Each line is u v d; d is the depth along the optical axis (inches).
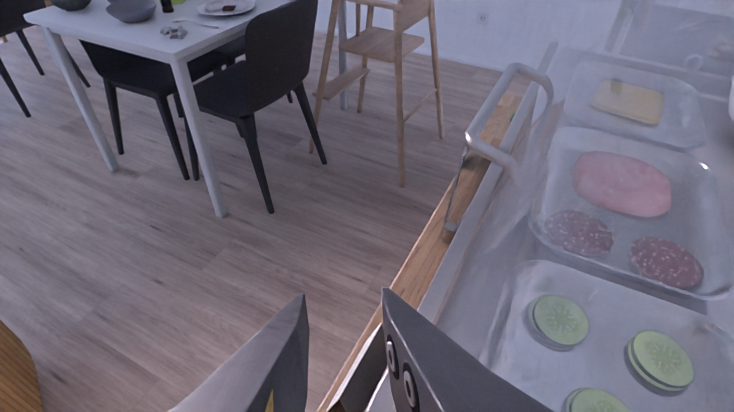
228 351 53.16
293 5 56.60
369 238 68.61
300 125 94.25
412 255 19.07
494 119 28.37
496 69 118.62
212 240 67.44
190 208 72.97
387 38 75.55
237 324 56.11
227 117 65.14
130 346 53.24
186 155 84.73
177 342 53.88
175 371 50.96
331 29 69.80
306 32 62.65
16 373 43.87
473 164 24.43
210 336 54.66
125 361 51.70
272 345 2.79
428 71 117.32
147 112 97.24
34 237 66.90
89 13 60.91
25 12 88.47
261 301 58.96
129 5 60.02
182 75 53.95
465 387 2.21
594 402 10.36
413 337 2.78
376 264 64.53
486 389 2.18
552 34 106.94
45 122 93.22
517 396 2.11
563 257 14.27
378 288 61.15
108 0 60.27
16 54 121.50
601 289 12.92
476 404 2.07
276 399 2.60
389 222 71.53
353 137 91.05
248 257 64.96
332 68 117.31
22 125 92.13
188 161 83.22
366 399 13.98
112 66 74.60
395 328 2.93
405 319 3.05
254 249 66.22
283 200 75.11
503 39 113.30
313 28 64.93
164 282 60.96
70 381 49.54
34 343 53.06
